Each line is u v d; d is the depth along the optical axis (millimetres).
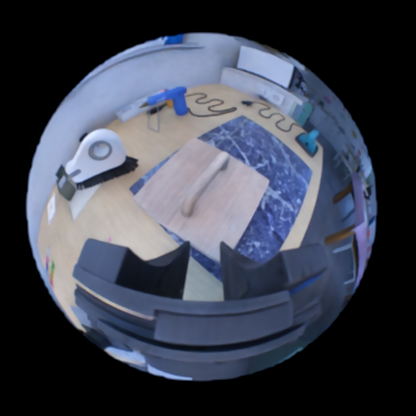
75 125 196
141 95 340
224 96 413
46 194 201
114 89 218
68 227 197
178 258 87
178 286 87
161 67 255
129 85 253
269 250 216
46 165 145
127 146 282
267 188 259
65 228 195
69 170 152
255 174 241
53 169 201
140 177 252
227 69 392
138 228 218
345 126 938
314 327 482
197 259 206
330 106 997
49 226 180
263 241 221
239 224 206
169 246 212
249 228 228
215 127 318
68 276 150
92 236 202
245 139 306
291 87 285
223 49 230
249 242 219
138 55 109
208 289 192
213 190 223
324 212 1135
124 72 169
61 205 212
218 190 223
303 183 276
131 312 160
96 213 219
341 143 1513
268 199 250
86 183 217
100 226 211
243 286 55
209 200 216
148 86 320
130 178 250
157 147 282
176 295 80
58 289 103
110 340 89
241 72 369
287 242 225
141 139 291
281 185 265
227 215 210
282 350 223
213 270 201
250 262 73
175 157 242
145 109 343
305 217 247
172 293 70
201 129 311
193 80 427
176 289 81
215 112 350
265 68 265
